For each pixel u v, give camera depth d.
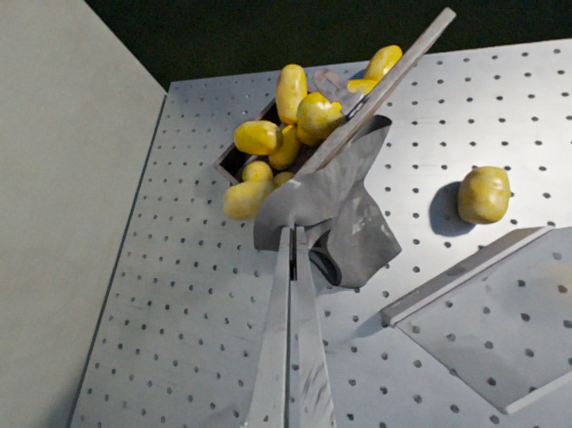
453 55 0.424
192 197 0.488
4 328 0.360
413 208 0.372
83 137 0.450
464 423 0.290
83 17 0.432
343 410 0.325
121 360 0.431
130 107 0.546
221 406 0.366
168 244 0.472
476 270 0.291
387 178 0.395
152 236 0.488
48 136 0.394
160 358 0.413
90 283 0.487
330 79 0.178
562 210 0.322
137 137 0.573
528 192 0.338
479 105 0.389
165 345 0.417
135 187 0.579
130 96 0.544
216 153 0.503
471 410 0.292
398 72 0.179
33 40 0.365
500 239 0.323
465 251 0.338
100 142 0.483
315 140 0.369
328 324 0.359
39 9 0.369
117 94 0.511
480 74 0.402
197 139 0.528
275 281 0.100
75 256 0.453
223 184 0.477
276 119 0.447
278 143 0.350
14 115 0.351
